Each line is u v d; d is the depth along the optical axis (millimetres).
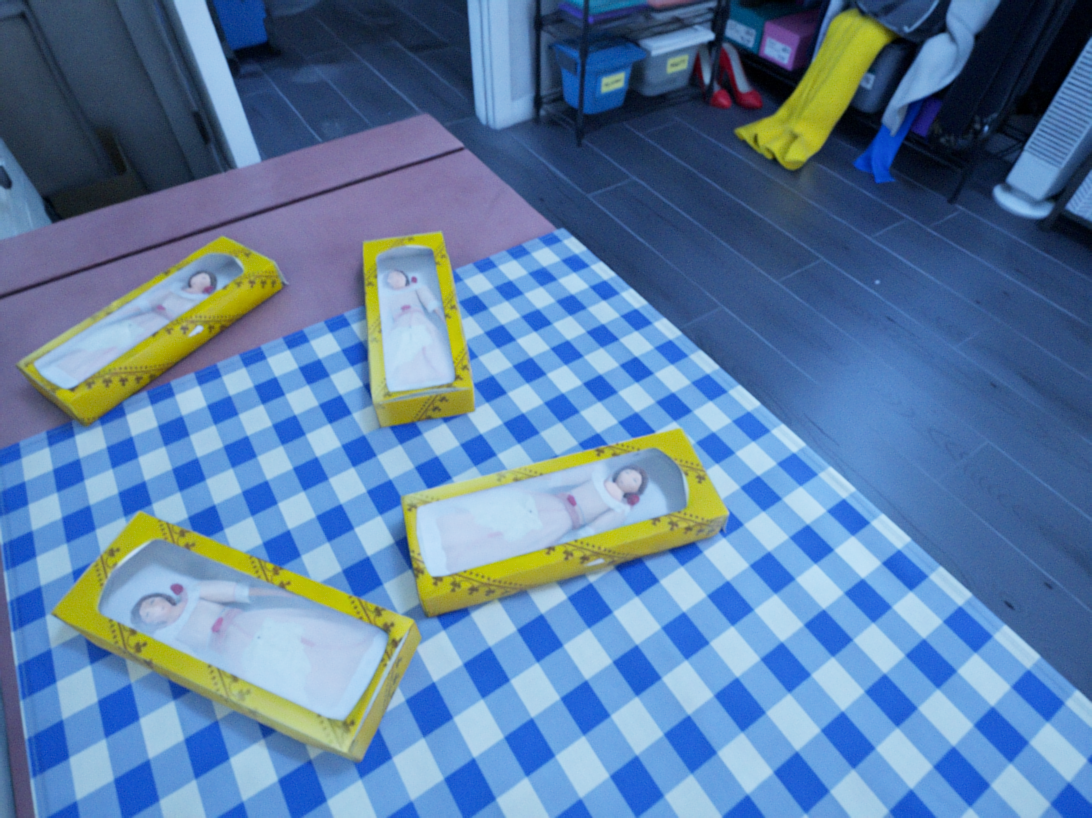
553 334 479
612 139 2175
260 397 438
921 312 1628
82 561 359
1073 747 301
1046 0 1502
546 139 2171
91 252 541
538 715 310
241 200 591
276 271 499
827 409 1419
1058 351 1542
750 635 336
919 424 1393
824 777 293
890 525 378
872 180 2028
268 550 365
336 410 431
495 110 2159
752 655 329
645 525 349
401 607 344
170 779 290
